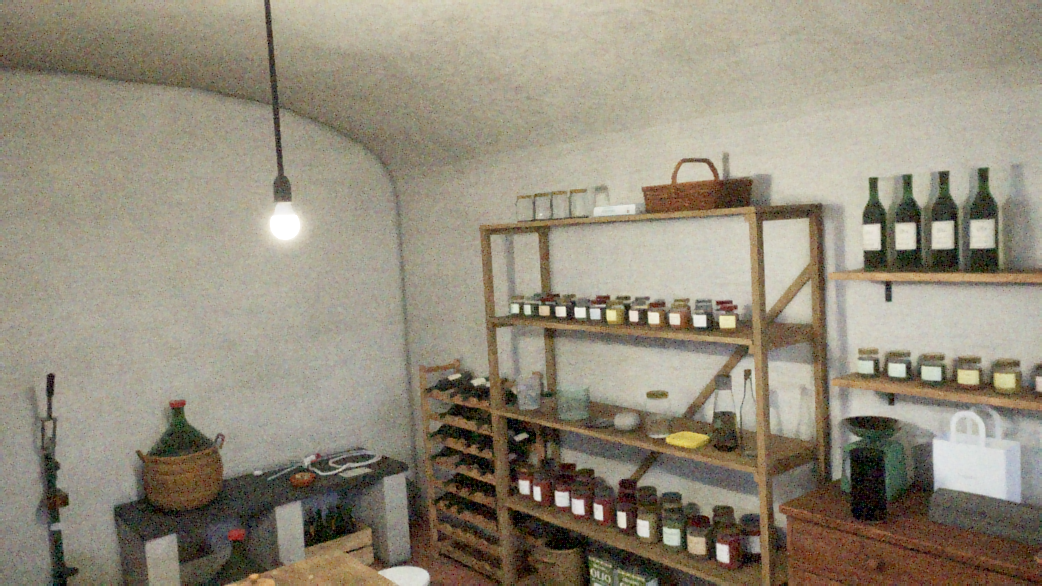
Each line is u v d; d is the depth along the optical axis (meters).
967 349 2.531
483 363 4.549
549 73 3.366
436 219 4.779
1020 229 2.385
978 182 2.462
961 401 2.560
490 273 3.797
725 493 3.319
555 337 4.051
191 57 3.723
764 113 2.977
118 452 4.131
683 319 3.011
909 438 2.702
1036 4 2.149
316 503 4.817
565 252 3.935
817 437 2.916
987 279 2.279
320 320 4.807
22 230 3.846
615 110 3.440
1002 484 2.329
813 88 2.791
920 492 2.626
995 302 2.456
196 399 4.367
